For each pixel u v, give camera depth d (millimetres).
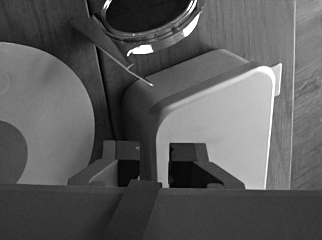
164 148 491
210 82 497
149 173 504
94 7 460
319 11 1894
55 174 496
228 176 230
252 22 566
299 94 2044
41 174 487
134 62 509
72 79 459
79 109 477
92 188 206
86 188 206
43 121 462
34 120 457
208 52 547
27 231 184
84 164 509
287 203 202
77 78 461
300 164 2263
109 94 511
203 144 253
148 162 498
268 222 193
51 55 437
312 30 1920
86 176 226
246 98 519
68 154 493
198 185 241
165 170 505
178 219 193
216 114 507
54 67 444
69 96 465
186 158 243
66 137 483
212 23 538
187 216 194
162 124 476
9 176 469
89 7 460
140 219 179
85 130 491
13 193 200
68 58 469
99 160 238
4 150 454
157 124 474
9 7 419
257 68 512
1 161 458
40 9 434
